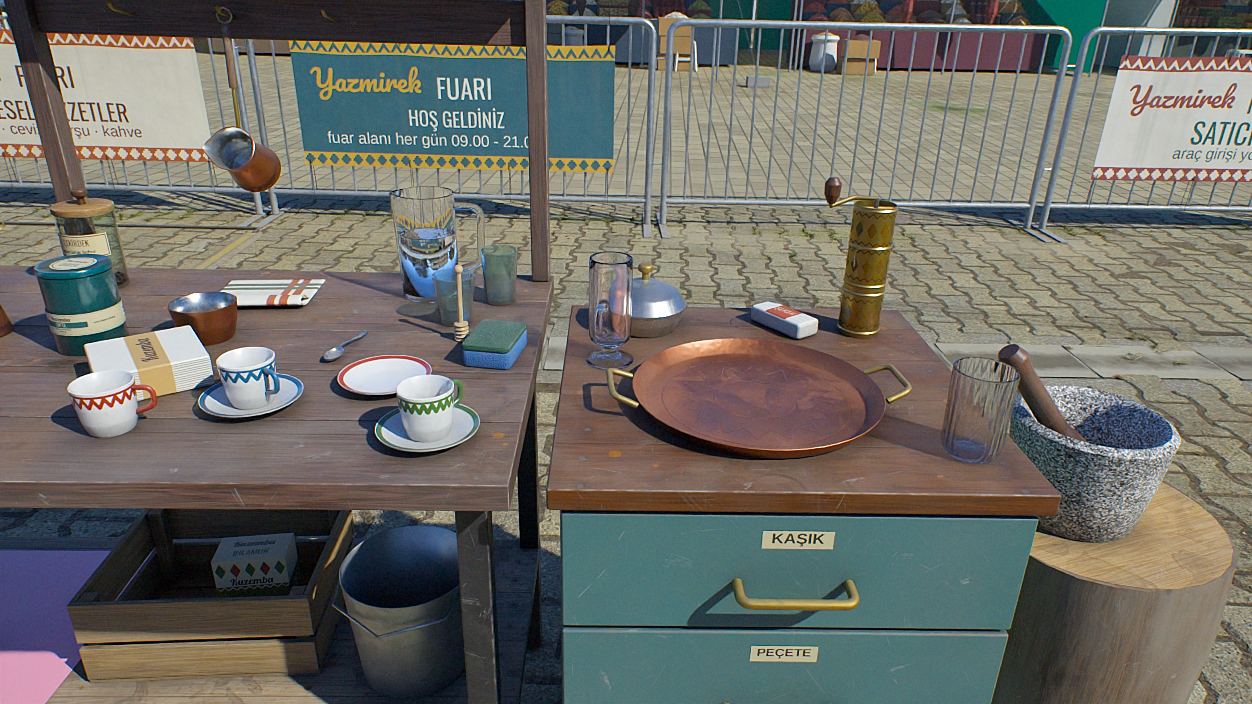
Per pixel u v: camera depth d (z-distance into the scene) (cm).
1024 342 326.5
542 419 259.5
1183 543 116.1
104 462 86.1
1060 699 115.4
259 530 147.7
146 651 125.5
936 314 352.7
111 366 97.8
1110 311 361.0
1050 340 330.5
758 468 87.9
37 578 149.0
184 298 116.4
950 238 463.2
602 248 431.6
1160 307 367.4
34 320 120.6
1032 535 87.0
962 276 401.2
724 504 84.3
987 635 92.4
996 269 413.6
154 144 455.0
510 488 85.5
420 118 449.4
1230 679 167.4
